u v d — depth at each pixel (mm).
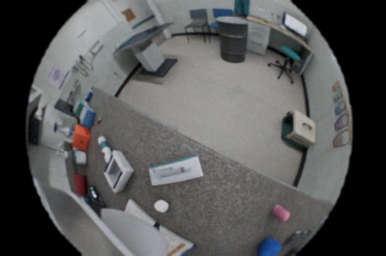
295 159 728
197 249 126
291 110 888
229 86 1226
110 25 729
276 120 937
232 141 1035
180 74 1513
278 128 907
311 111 642
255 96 1092
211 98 1242
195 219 159
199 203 169
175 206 178
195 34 1905
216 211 155
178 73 1534
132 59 1724
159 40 2347
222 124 1115
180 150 211
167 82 1532
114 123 301
